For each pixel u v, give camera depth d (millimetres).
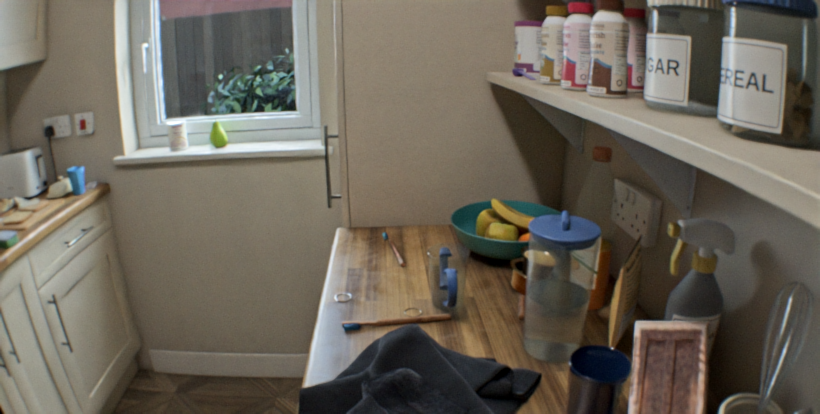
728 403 447
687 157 371
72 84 1610
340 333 808
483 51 1173
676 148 387
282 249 1881
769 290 515
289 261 1897
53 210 1411
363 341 786
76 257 1498
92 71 1606
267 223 1845
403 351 668
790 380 454
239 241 1857
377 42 1149
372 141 1219
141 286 1884
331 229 1871
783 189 257
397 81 1180
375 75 1172
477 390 626
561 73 745
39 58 1494
